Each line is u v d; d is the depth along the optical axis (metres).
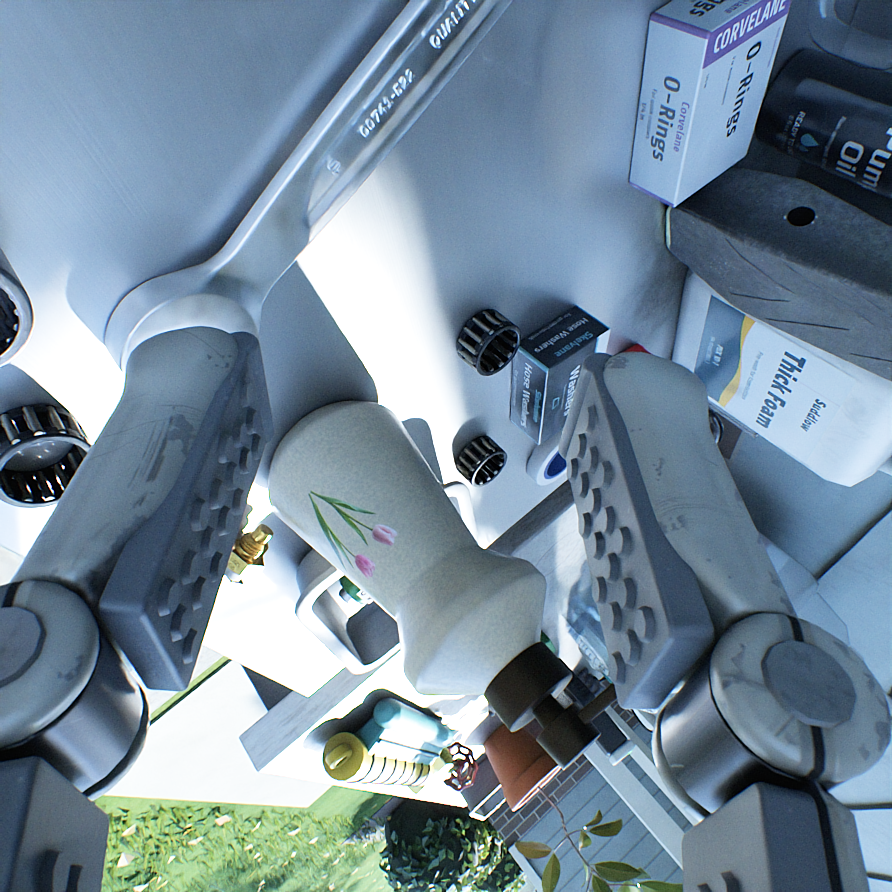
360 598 0.379
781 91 0.344
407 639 0.231
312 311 0.246
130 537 0.050
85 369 0.202
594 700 0.217
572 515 0.624
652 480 0.058
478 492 0.451
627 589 0.055
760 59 0.275
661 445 0.060
